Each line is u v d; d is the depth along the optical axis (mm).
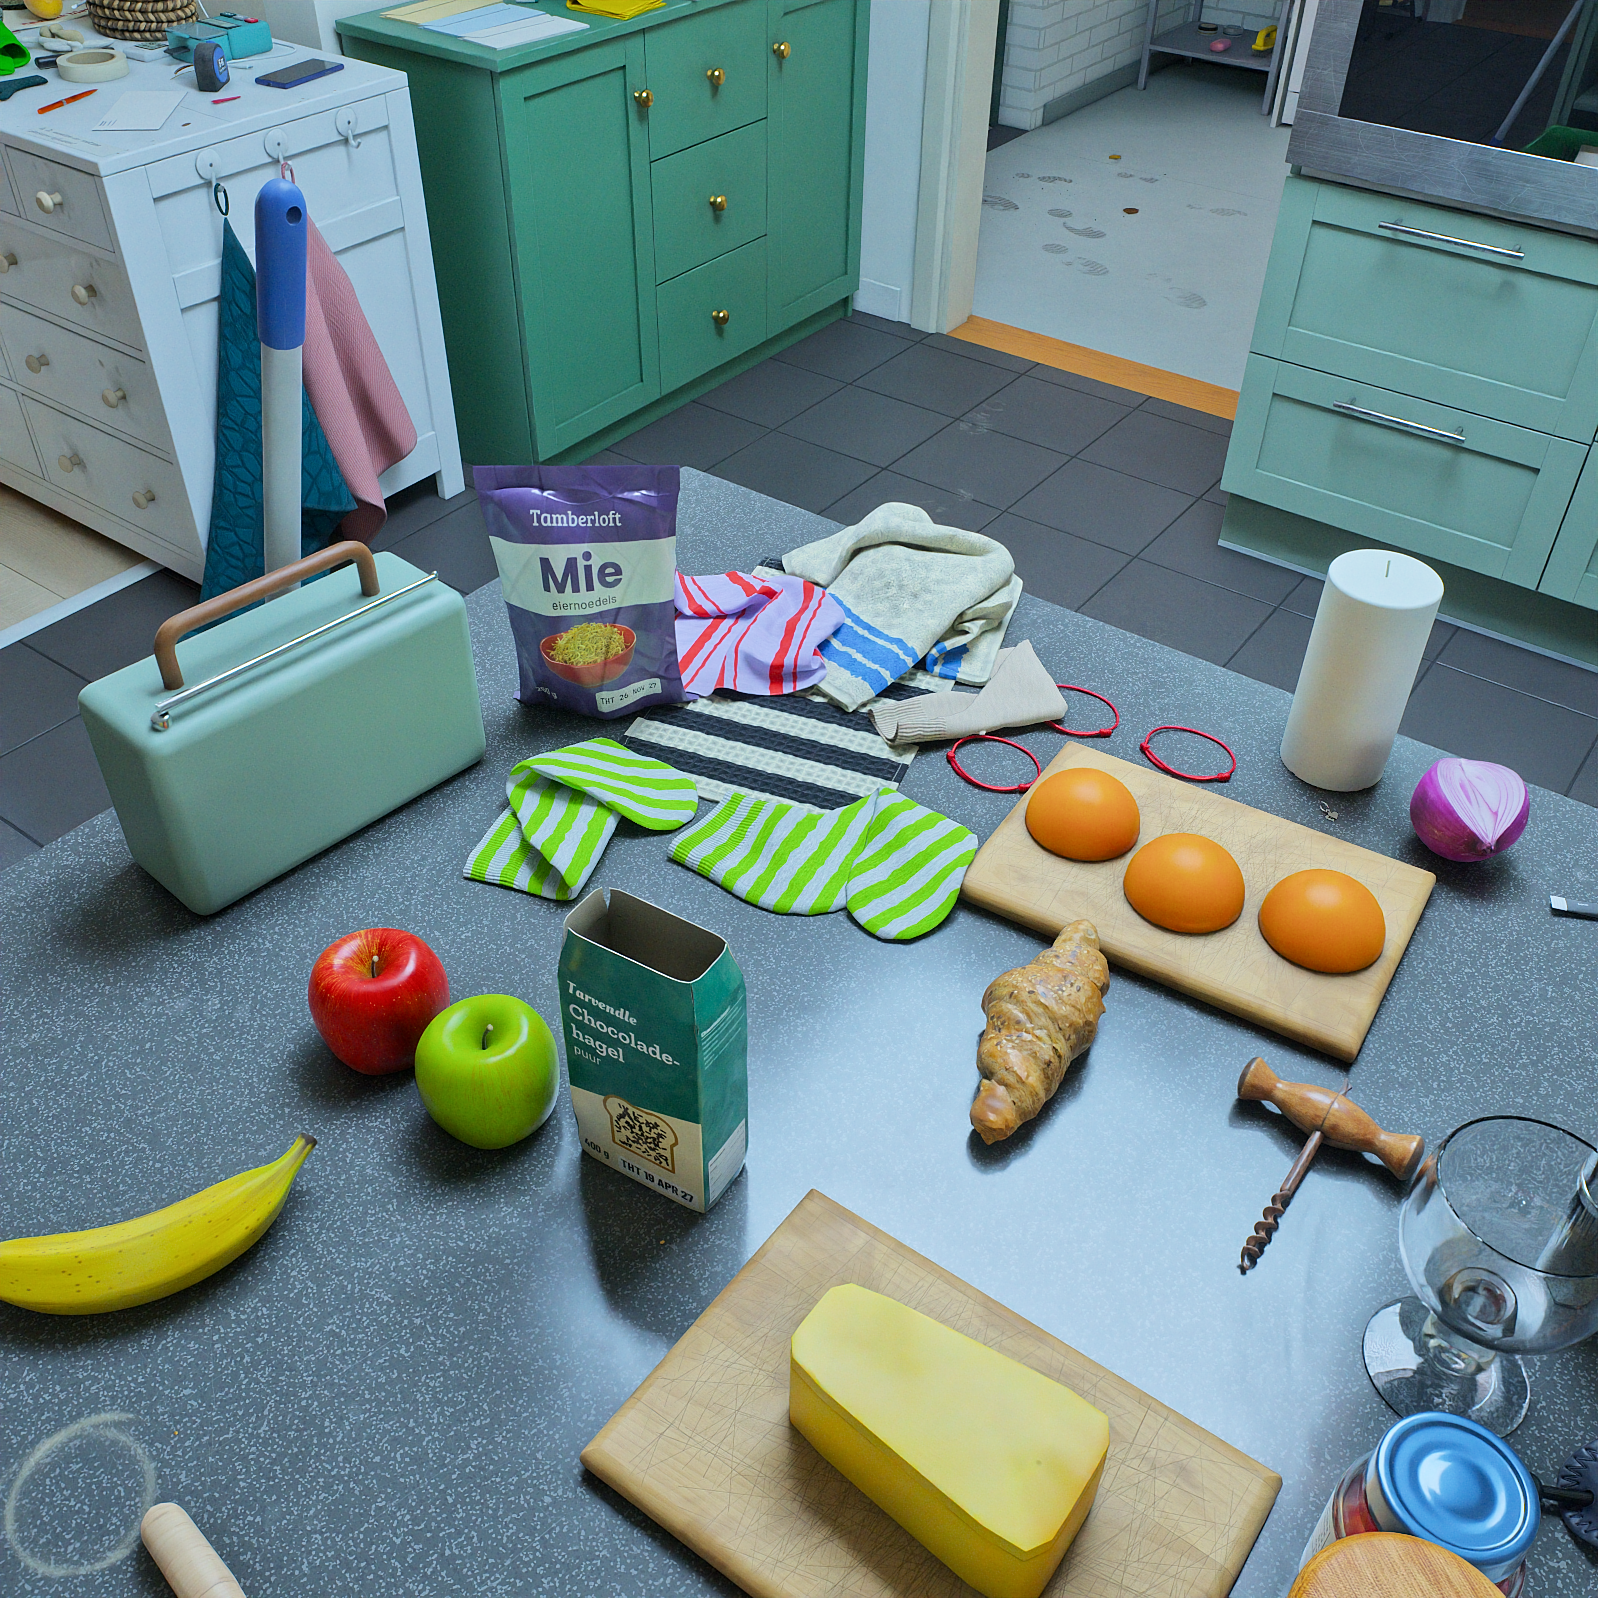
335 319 2761
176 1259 739
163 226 2452
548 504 1020
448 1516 676
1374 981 910
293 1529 671
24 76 2645
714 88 3162
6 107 2511
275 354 914
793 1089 862
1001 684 1146
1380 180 2479
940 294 3822
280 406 942
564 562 1034
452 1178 813
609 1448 685
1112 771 1058
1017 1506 612
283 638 948
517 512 1020
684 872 997
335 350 2803
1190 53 5374
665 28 2980
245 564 2761
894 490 3254
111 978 919
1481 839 973
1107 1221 798
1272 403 2820
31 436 2960
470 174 2859
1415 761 1098
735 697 1140
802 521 1345
